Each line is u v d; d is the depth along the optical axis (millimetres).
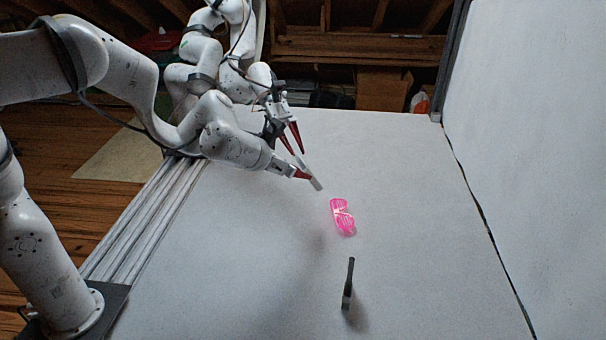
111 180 2396
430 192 1149
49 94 446
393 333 753
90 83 465
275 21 3142
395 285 854
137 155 2654
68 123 3101
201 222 1036
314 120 1570
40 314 676
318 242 970
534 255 773
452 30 1355
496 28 1045
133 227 977
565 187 685
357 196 1133
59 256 638
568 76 704
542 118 787
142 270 883
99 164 2556
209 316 787
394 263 909
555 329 682
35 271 602
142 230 981
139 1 3247
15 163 540
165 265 906
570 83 696
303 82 3640
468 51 1269
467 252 938
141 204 1085
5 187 524
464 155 1254
